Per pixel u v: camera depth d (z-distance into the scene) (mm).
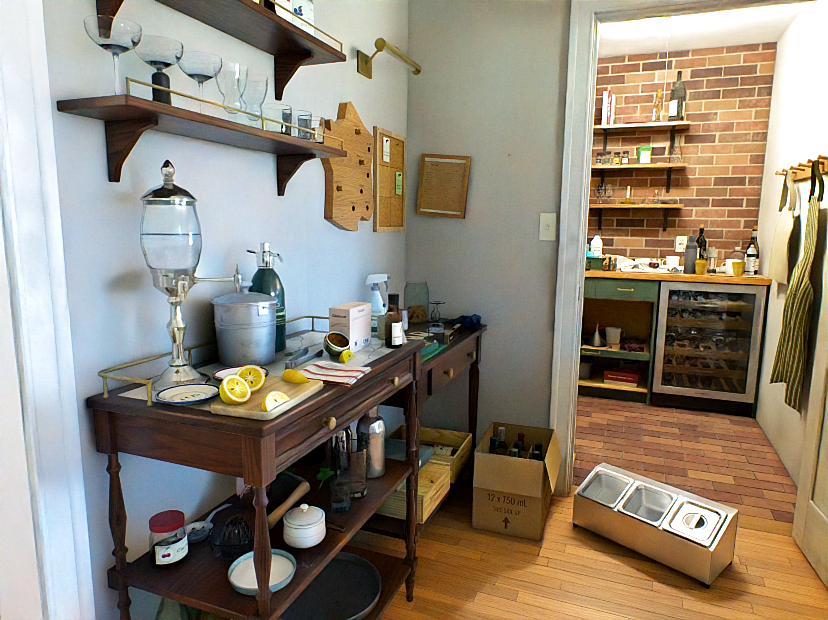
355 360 1430
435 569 1974
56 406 1052
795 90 3193
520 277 2458
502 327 2520
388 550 2085
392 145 2386
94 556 1169
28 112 968
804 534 2085
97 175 1115
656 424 3443
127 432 1106
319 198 1894
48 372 1034
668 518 2007
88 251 1108
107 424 1107
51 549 1064
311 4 1591
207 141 1390
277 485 1582
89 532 1154
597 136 4222
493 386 2575
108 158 1130
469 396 2535
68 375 1064
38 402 1020
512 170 2406
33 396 1009
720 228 4014
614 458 2933
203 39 1354
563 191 2321
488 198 2461
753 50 3788
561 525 2273
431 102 2493
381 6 2227
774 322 3280
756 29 3516
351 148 2008
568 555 2068
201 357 1422
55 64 1021
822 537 1938
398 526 1934
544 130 2334
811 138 2820
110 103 978
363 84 2131
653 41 3770
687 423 3468
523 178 2393
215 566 1208
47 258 1017
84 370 1118
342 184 1965
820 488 1984
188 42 1311
